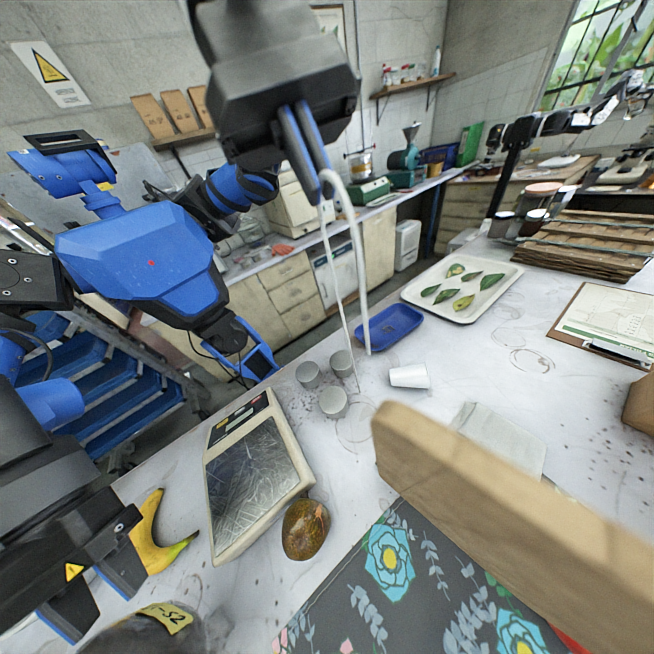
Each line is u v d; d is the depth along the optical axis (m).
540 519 0.061
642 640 0.070
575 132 1.147
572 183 1.474
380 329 0.637
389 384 0.498
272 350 1.795
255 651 0.266
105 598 0.335
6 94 0.880
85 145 0.336
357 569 0.296
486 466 0.073
